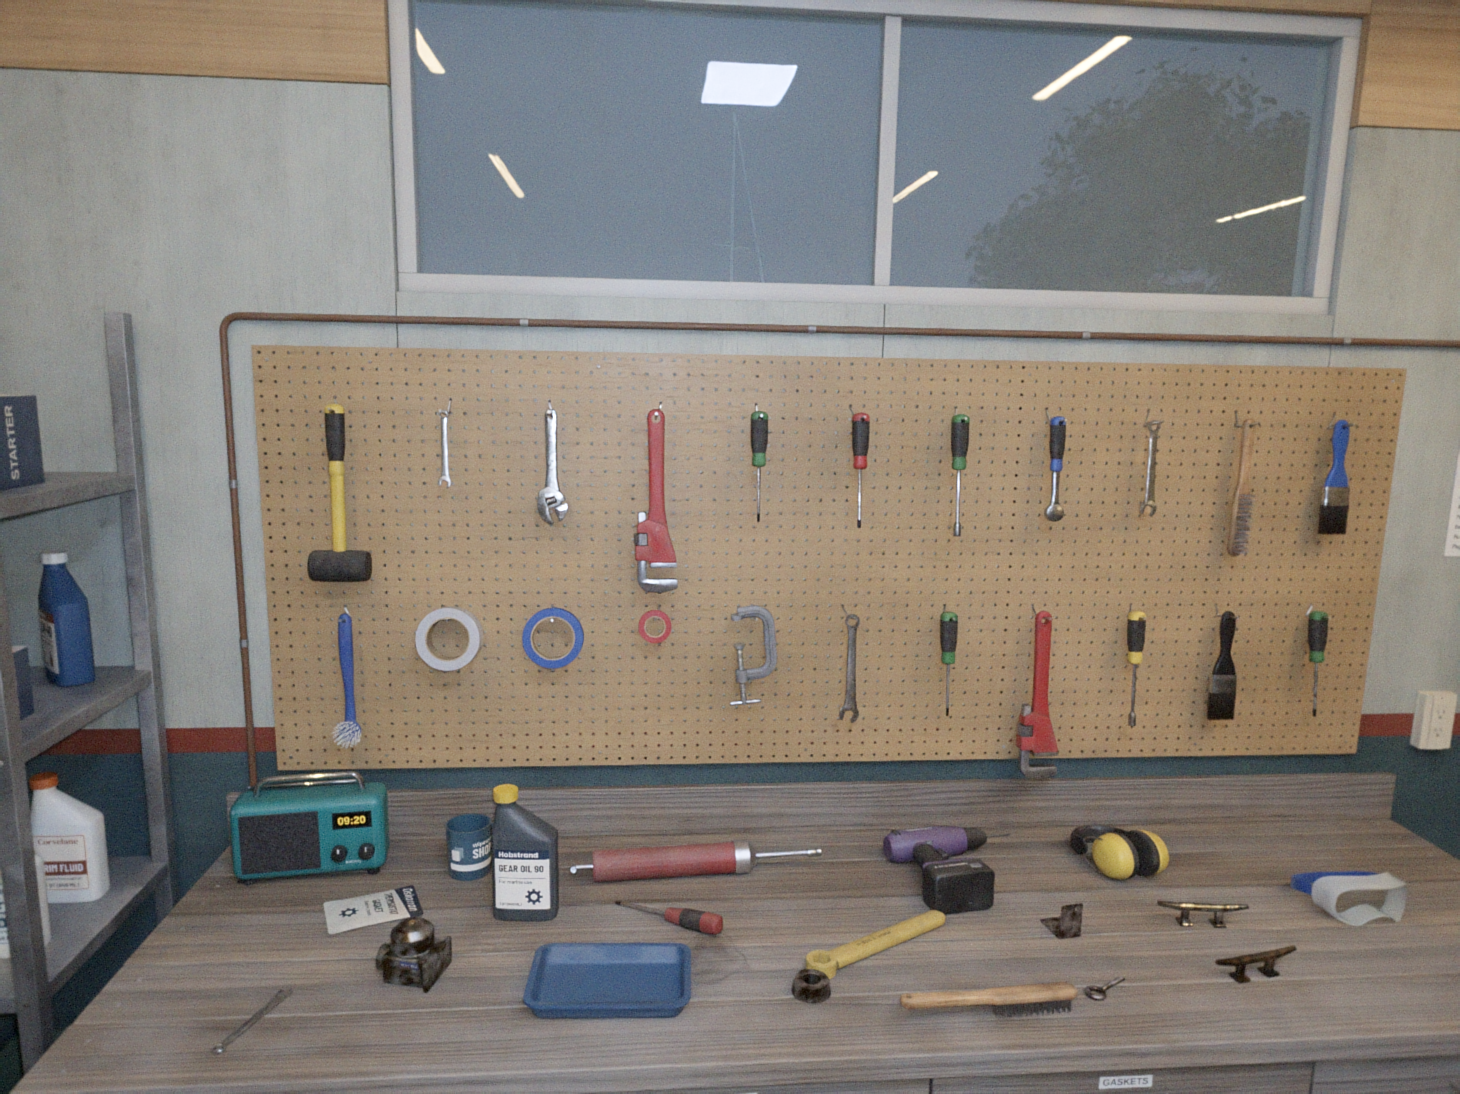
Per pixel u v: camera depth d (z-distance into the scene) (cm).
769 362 186.6
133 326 175.9
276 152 173.0
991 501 192.9
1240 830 205.6
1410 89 188.0
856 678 196.7
